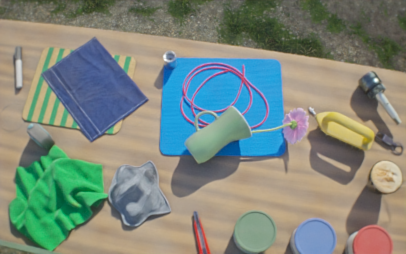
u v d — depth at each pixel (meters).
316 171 1.147
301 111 1.135
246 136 1.121
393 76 1.244
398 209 1.110
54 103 1.210
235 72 1.237
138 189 1.096
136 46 1.276
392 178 1.047
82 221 1.094
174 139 1.173
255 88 1.220
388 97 1.221
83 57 1.257
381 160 1.157
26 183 1.117
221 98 1.214
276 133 1.179
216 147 1.100
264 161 1.157
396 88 1.231
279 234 1.091
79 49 1.267
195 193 1.128
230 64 1.250
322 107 1.210
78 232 1.091
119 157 1.160
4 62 1.262
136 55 1.266
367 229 1.014
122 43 1.280
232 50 1.271
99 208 1.113
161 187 1.133
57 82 1.231
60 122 1.190
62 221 1.084
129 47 1.275
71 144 1.173
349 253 1.043
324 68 1.252
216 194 1.127
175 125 1.187
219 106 1.206
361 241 1.004
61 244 1.080
